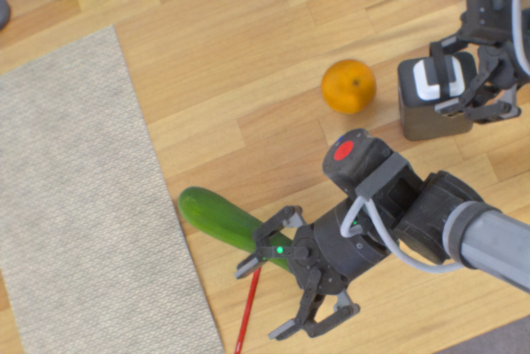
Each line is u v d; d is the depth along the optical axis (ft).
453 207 2.267
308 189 3.314
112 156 3.424
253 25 3.499
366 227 2.535
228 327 3.226
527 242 2.062
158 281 3.285
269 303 3.230
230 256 3.287
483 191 3.238
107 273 3.315
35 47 3.597
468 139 3.290
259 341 3.202
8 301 3.346
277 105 3.406
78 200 3.398
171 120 3.442
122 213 3.364
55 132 3.479
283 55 3.453
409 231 2.324
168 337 3.231
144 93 3.484
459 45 2.868
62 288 3.321
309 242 2.737
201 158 3.391
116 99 3.480
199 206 3.161
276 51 3.461
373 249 2.584
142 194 3.372
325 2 3.488
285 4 3.506
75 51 3.555
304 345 3.180
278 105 3.406
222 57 3.481
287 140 3.368
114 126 3.453
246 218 3.180
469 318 3.137
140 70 3.510
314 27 3.467
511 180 3.236
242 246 3.181
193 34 3.521
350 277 2.670
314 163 3.335
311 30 3.465
